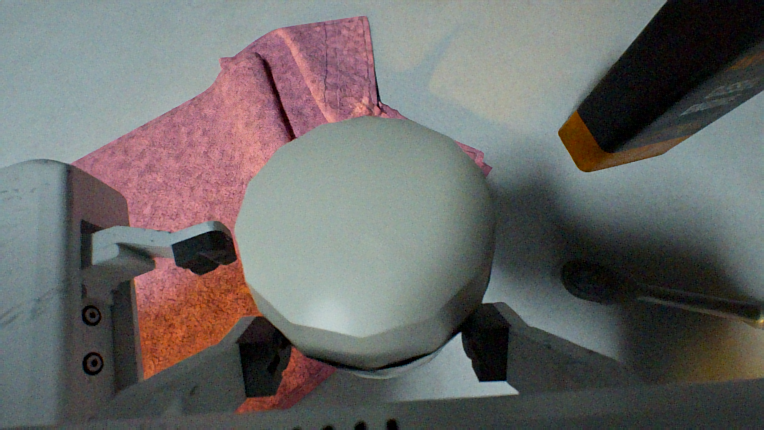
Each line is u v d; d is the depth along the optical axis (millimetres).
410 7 432
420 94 365
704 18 176
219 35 436
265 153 322
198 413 67
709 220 280
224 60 387
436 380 244
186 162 343
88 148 367
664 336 245
